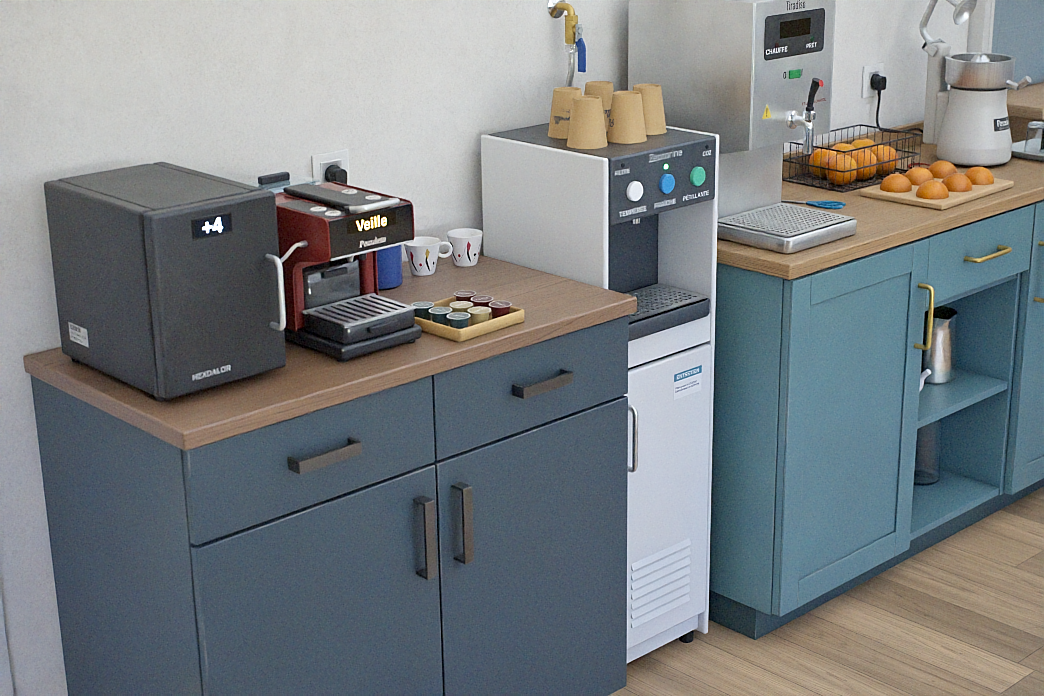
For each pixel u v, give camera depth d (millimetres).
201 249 2426
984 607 3723
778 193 3604
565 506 2984
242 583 2508
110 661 2746
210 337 2472
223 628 2502
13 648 2841
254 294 2510
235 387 2540
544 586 2994
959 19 4092
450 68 3229
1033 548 4013
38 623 2864
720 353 3453
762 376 3381
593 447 3002
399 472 2682
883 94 4259
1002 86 4014
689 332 3311
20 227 2675
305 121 3018
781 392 3355
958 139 4062
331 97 3047
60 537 2782
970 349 4078
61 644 2906
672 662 3505
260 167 2972
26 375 2742
